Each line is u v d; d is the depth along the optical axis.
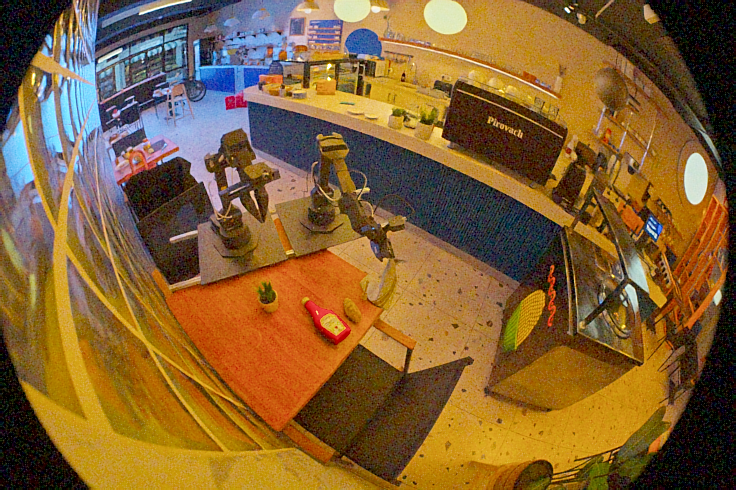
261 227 1.147
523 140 1.341
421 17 2.901
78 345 0.068
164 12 2.755
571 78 2.119
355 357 1.080
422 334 1.650
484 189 1.728
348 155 2.318
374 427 0.826
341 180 0.837
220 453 0.156
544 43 2.074
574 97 2.255
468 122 1.511
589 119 2.257
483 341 1.621
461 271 2.098
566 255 1.082
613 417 0.855
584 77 1.952
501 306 1.854
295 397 0.668
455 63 3.120
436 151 1.759
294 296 0.939
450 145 1.732
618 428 0.717
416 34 3.143
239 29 4.902
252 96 2.562
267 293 0.854
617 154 2.042
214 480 0.089
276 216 2.362
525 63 2.471
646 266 1.068
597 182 1.417
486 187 1.712
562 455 0.810
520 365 1.035
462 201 1.892
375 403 0.945
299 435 0.642
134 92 4.770
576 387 0.863
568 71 2.088
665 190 1.551
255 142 3.067
